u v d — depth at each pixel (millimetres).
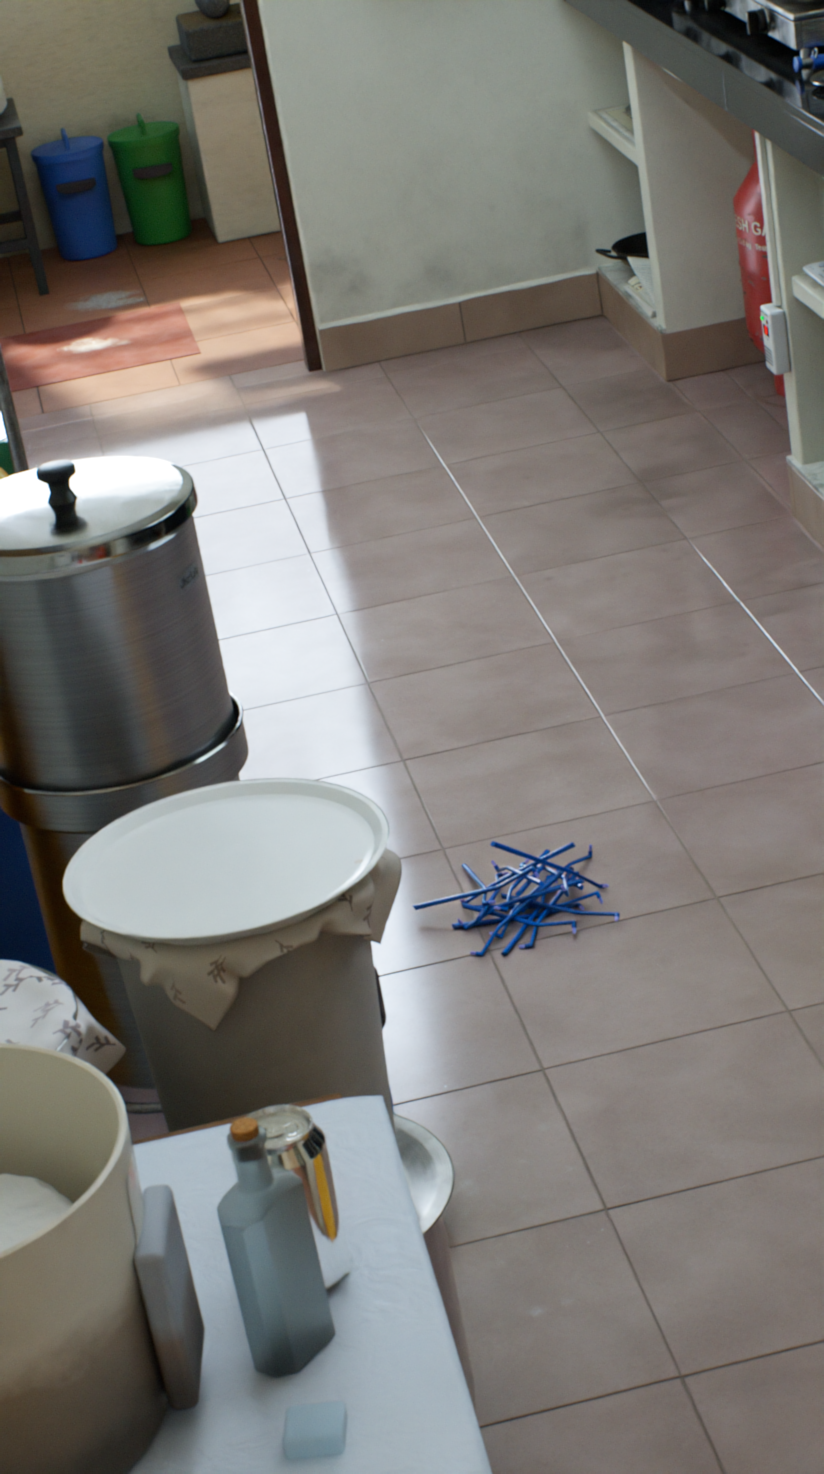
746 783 3945
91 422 5883
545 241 5930
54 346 6427
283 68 5674
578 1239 3037
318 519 5156
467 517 5050
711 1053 3330
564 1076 3333
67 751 2688
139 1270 1765
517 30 5735
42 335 6523
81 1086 1859
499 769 4104
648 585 4642
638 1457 2705
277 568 4965
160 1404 1822
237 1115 2407
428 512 5103
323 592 4830
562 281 5966
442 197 5847
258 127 6932
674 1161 3141
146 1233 1784
